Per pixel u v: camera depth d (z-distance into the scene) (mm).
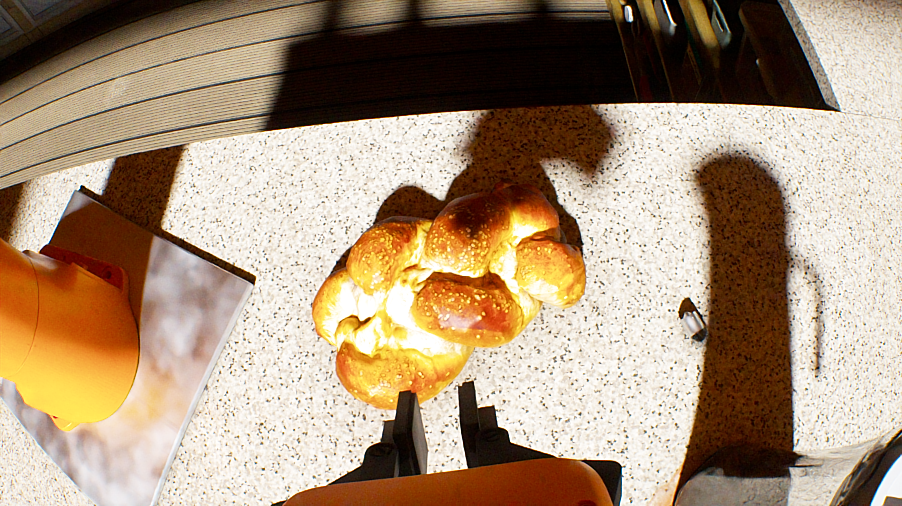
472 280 423
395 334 425
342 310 447
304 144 543
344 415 455
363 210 514
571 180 507
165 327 483
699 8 1022
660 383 442
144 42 1893
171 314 487
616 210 494
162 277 500
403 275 434
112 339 446
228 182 538
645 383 443
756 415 423
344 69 1717
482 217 428
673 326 456
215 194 535
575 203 500
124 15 1975
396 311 428
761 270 464
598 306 468
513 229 447
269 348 479
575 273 424
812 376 427
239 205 528
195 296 490
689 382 440
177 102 1749
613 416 437
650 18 1319
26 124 1854
